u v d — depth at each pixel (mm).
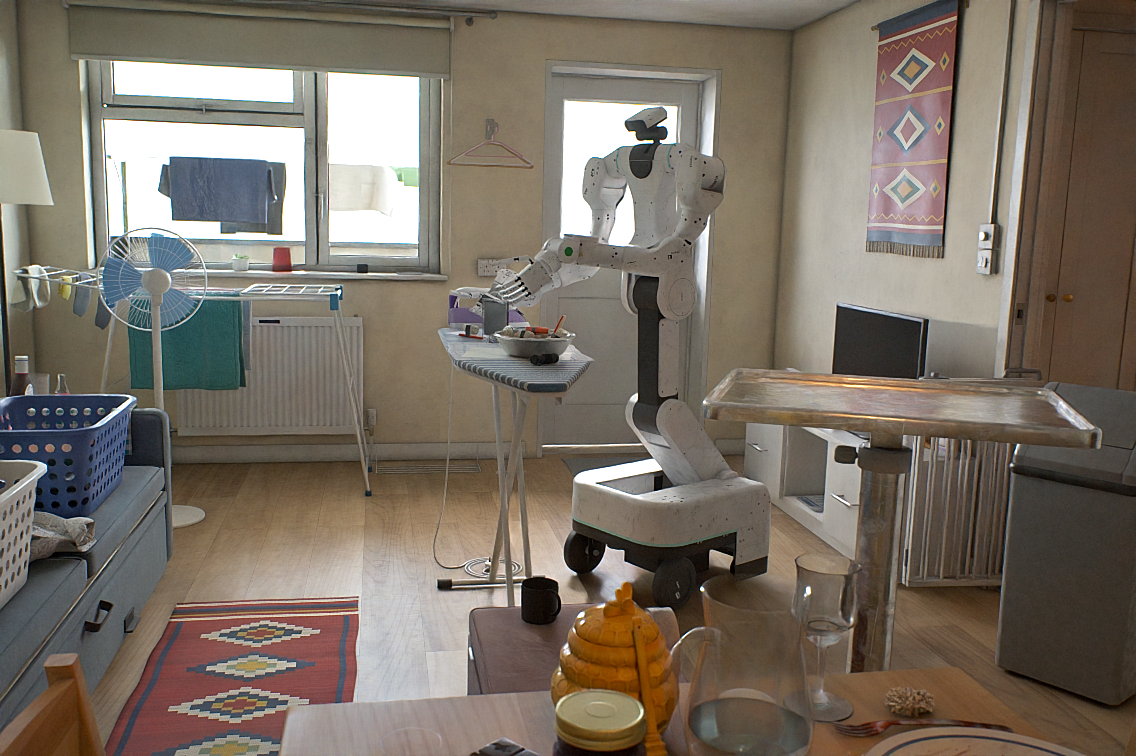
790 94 5441
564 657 1043
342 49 4992
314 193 5220
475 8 5074
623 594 1059
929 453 3787
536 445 5513
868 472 2098
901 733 1027
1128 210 4172
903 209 4230
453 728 1069
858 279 4675
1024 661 2946
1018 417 1967
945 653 3126
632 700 869
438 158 5313
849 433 4112
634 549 3375
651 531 3330
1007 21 3540
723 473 3653
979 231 3734
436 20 5016
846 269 4794
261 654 2967
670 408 3456
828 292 4986
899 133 4272
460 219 5246
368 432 5334
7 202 3788
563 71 5393
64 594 2338
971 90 3783
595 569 3787
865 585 2126
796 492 4605
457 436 5425
